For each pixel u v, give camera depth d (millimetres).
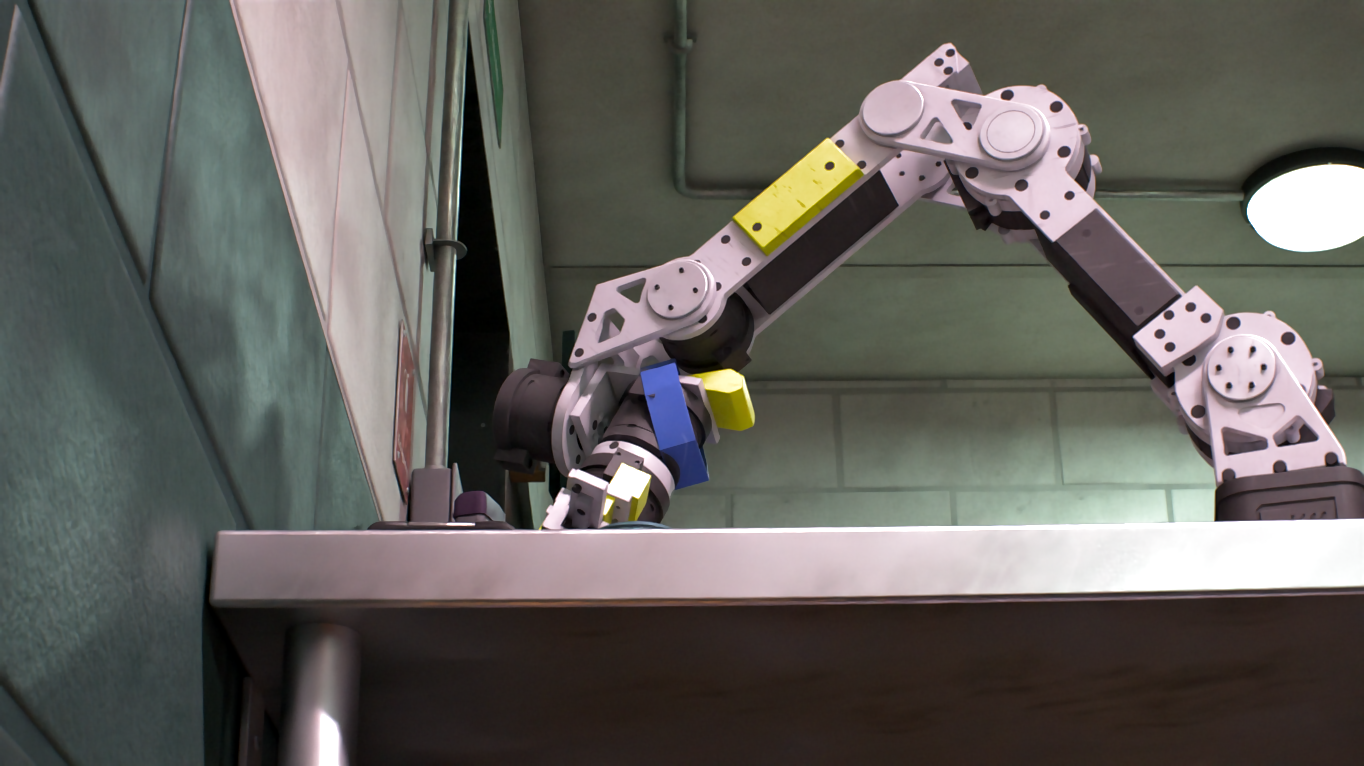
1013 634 1056
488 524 1516
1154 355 1274
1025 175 1365
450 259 1995
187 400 992
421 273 1973
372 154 1642
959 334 4329
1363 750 1254
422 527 1513
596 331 1416
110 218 848
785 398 4477
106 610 830
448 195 2025
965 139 1383
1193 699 1155
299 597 1010
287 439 1250
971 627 1046
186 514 979
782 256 1417
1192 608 1031
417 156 1940
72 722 775
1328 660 1105
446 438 1918
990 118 1380
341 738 1007
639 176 3789
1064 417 4466
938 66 1423
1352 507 1195
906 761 1242
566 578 1016
